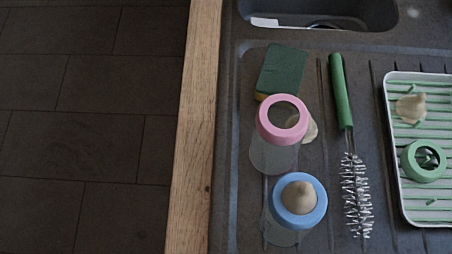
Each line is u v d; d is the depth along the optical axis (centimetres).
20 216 145.6
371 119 60.2
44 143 159.2
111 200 148.1
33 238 141.8
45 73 174.7
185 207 54.3
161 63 175.6
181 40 181.0
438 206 53.2
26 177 152.8
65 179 152.1
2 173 153.5
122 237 141.8
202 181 55.9
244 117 60.8
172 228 53.0
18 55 179.8
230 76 63.4
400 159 55.6
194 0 71.2
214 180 55.6
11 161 155.8
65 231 142.9
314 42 66.2
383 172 56.3
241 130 59.8
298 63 61.0
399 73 61.3
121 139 159.3
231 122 59.7
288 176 42.8
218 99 61.4
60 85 171.6
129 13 189.2
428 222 52.1
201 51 66.0
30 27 187.3
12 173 153.5
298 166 57.1
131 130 161.0
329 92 62.5
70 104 167.1
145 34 183.1
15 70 175.9
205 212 53.9
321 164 57.1
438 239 51.8
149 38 182.0
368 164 56.9
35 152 157.4
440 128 57.9
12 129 162.4
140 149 157.4
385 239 52.1
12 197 149.0
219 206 53.9
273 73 60.2
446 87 61.9
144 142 158.5
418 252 51.1
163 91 169.0
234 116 60.2
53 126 162.6
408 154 53.7
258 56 65.8
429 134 58.2
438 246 51.3
